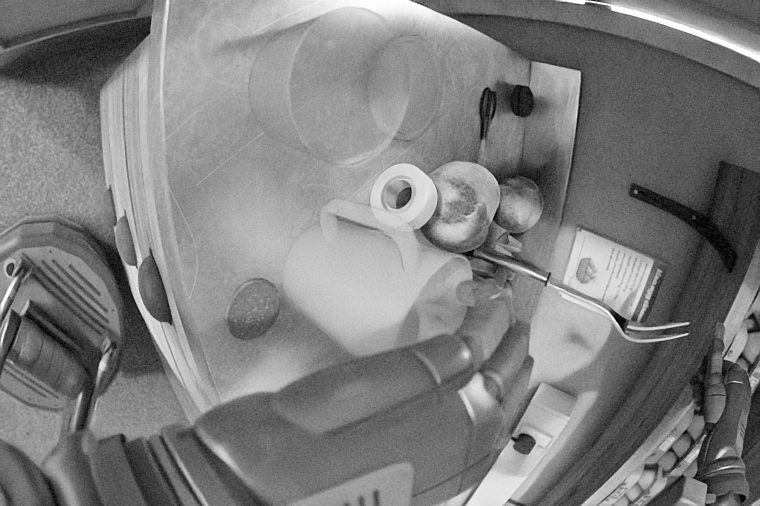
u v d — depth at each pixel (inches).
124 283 35.53
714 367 7.73
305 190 10.06
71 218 27.10
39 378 17.24
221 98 6.92
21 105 17.08
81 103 23.47
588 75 18.63
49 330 19.70
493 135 18.87
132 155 12.28
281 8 6.91
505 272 22.46
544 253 25.16
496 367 4.86
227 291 9.04
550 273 15.45
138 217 14.14
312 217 10.66
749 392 6.30
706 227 14.86
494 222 23.36
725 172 12.38
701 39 10.86
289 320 11.35
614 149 19.42
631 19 13.99
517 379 5.74
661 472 15.74
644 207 19.08
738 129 11.60
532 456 28.69
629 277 21.13
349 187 11.45
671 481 19.98
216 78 6.58
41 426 25.50
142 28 23.31
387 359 4.02
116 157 16.89
